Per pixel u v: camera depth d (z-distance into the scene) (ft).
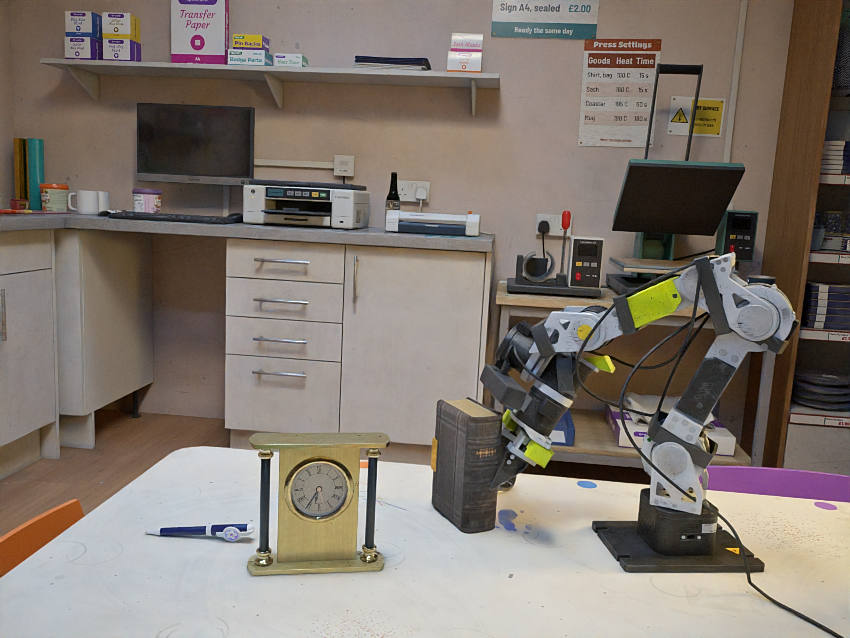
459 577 2.866
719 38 9.703
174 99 10.628
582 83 9.963
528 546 3.156
